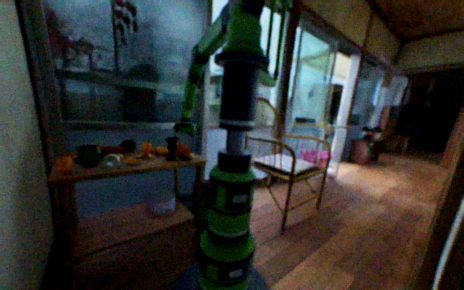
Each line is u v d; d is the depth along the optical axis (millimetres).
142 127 1182
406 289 905
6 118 537
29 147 699
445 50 3377
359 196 1898
